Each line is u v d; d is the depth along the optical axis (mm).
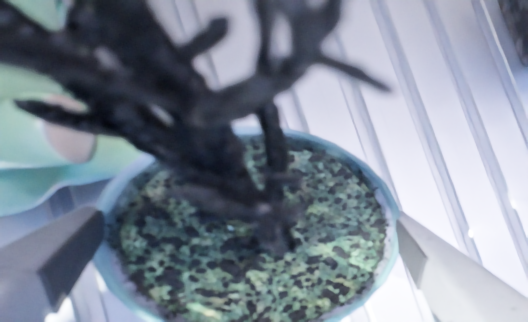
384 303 221
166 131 62
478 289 108
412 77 259
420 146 249
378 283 144
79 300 180
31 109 59
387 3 263
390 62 255
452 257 125
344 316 137
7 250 92
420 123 266
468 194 253
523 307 103
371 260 153
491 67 281
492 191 259
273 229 67
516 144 274
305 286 142
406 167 243
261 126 69
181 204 136
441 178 262
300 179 67
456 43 275
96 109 62
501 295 107
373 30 255
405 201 238
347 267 150
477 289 108
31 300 86
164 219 133
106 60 202
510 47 290
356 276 149
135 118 57
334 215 153
